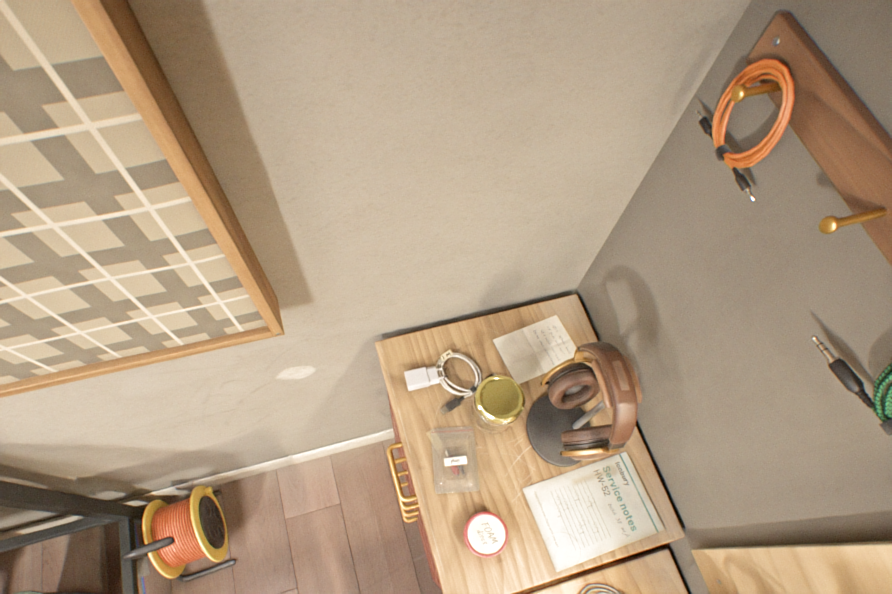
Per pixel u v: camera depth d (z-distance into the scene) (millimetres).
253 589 1489
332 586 1504
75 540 1512
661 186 672
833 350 489
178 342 657
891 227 397
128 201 421
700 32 498
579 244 830
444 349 910
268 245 611
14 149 351
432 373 868
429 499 809
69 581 1470
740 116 525
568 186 673
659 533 809
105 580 1477
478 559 780
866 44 396
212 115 433
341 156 515
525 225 731
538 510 809
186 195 436
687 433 756
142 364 662
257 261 618
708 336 657
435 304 884
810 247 485
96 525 1382
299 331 834
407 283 789
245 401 1049
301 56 407
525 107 524
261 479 1609
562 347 924
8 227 411
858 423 483
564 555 785
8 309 499
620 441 629
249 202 538
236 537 1540
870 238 430
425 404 869
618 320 867
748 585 660
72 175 383
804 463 558
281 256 638
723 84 535
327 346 917
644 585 850
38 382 634
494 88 491
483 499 814
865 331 454
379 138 507
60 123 345
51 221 417
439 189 605
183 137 395
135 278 514
